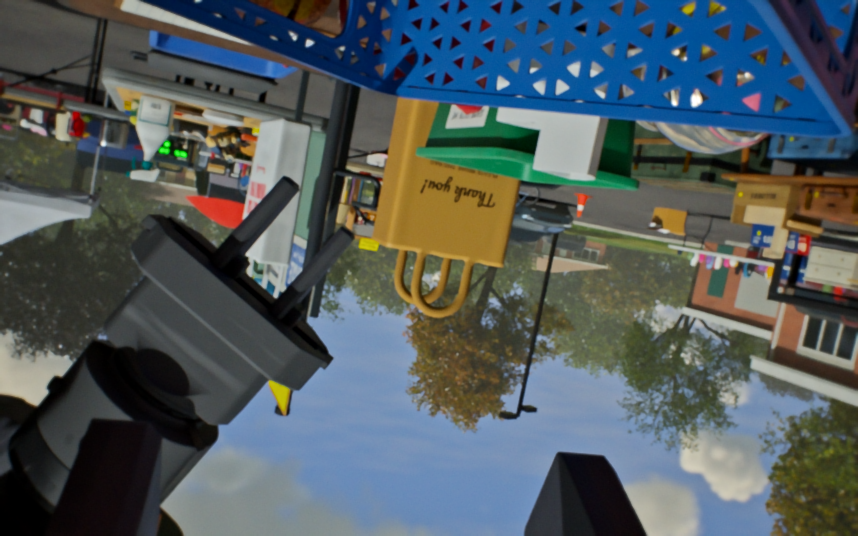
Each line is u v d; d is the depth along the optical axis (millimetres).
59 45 8110
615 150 958
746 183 4111
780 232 3974
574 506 107
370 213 6273
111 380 406
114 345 433
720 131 497
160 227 405
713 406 42105
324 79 6660
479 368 43702
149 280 403
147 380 400
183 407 407
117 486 90
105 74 2321
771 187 3955
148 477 95
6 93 4715
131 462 94
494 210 1255
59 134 5323
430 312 1248
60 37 7429
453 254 1245
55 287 37984
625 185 955
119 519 86
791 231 3989
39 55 9606
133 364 402
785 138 3854
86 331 38844
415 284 1234
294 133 1580
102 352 425
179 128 3526
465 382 43960
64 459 392
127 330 405
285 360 404
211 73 2097
